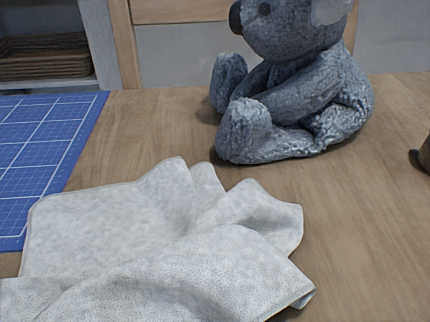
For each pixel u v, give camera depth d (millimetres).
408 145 390
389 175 350
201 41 1801
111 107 500
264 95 379
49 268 276
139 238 296
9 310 231
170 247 235
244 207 262
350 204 320
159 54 1829
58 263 279
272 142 367
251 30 347
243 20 346
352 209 315
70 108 497
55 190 352
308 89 350
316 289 229
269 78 406
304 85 350
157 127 449
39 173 377
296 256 276
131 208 319
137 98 520
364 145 394
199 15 625
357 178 349
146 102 508
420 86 506
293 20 327
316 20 313
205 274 218
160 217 314
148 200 333
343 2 296
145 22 630
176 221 302
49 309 218
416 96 482
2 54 1646
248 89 409
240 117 333
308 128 388
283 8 324
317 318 235
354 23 625
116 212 316
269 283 222
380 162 368
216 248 233
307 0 317
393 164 364
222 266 222
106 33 1571
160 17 626
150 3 617
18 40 1707
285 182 349
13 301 233
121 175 371
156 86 1919
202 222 252
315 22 318
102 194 344
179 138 425
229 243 237
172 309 230
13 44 1711
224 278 217
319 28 331
